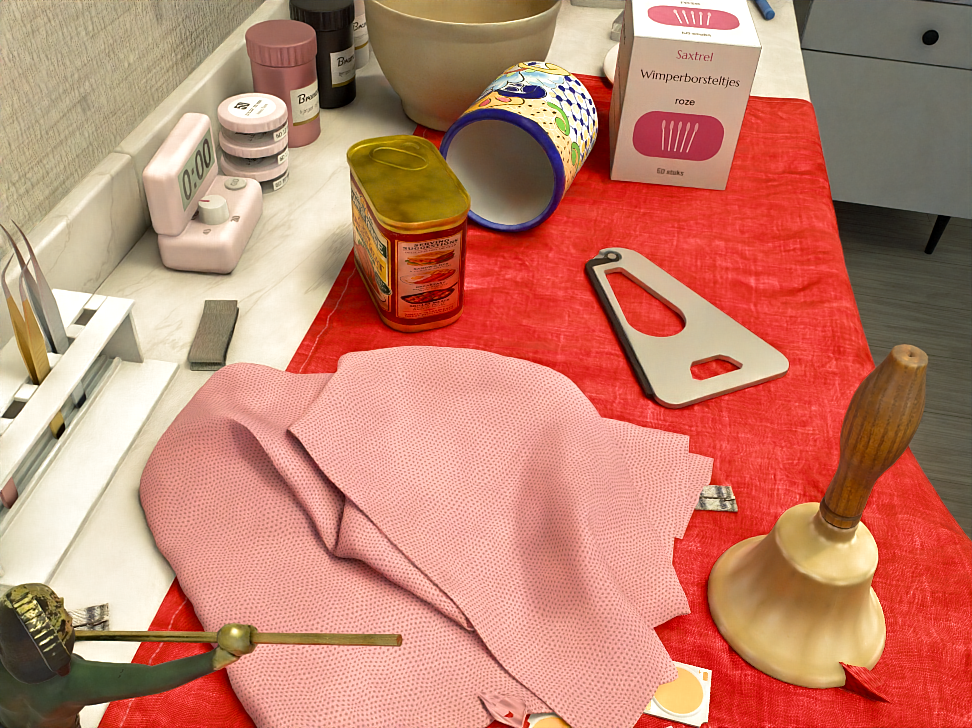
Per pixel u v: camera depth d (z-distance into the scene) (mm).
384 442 466
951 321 2112
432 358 503
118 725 379
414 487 453
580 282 625
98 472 475
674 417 532
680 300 607
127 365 536
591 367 560
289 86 708
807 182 739
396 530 429
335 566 427
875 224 2410
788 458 512
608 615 407
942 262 2293
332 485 447
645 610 427
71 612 416
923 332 2076
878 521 479
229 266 605
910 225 2415
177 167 573
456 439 474
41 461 479
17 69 504
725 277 639
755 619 414
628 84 676
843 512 379
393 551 420
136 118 636
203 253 597
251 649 245
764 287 633
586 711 390
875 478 365
